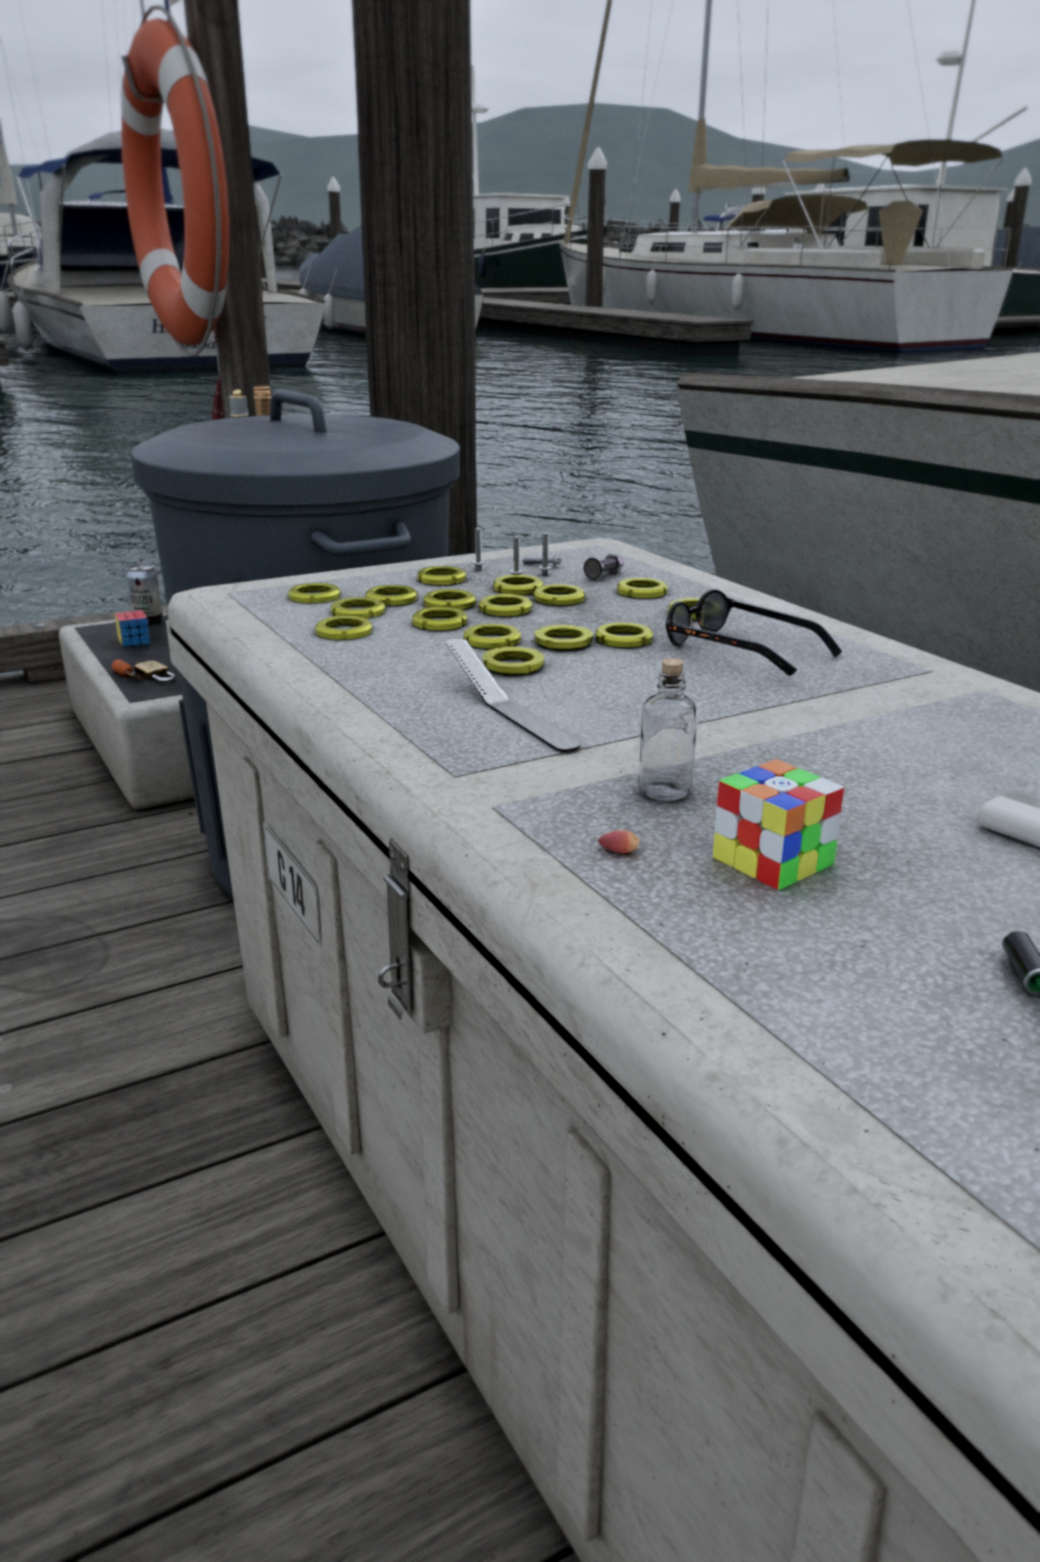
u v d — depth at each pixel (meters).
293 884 1.198
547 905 0.713
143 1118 1.411
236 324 2.604
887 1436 0.484
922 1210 0.490
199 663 1.273
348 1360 1.107
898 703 1.035
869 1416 0.492
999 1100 0.552
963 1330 0.443
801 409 2.813
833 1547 0.569
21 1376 1.091
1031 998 0.627
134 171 2.610
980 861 0.767
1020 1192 0.498
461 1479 1.003
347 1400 1.070
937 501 2.544
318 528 1.555
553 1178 0.787
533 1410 0.922
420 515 1.642
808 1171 0.515
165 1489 0.994
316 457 1.536
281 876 1.233
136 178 2.616
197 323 2.457
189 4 2.380
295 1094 1.452
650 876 0.745
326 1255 1.225
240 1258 1.217
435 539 1.695
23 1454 1.022
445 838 0.800
